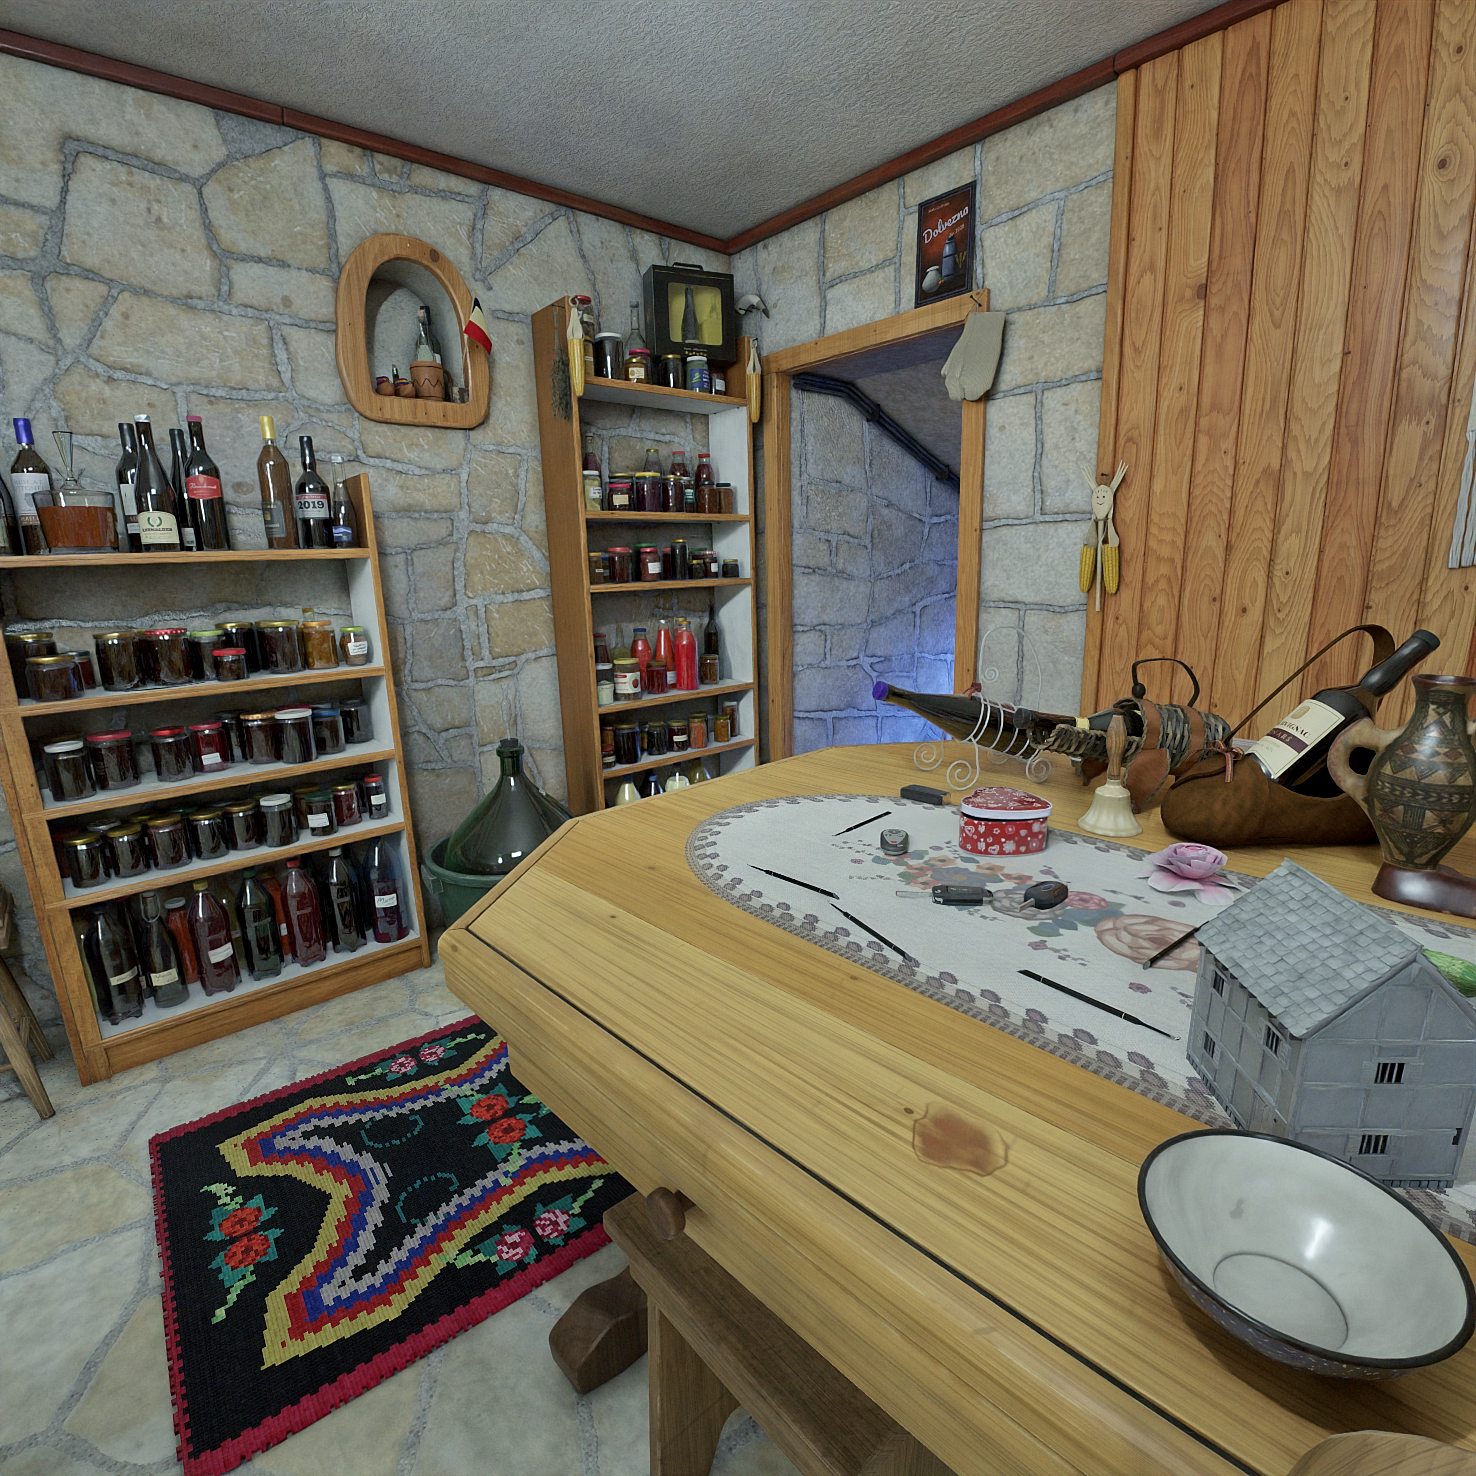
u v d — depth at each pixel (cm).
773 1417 63.7
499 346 234.8
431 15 157.6
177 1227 133.6
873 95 191.9
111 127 167.7
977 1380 36.9
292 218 194.0
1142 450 189.5
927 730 375.1
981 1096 53.8
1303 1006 43.4
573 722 262.4
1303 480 165.8
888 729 354.3
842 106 196.5
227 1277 123.7
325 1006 205.5
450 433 229.4
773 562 293.4
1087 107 186.3
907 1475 71.6
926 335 232.7
